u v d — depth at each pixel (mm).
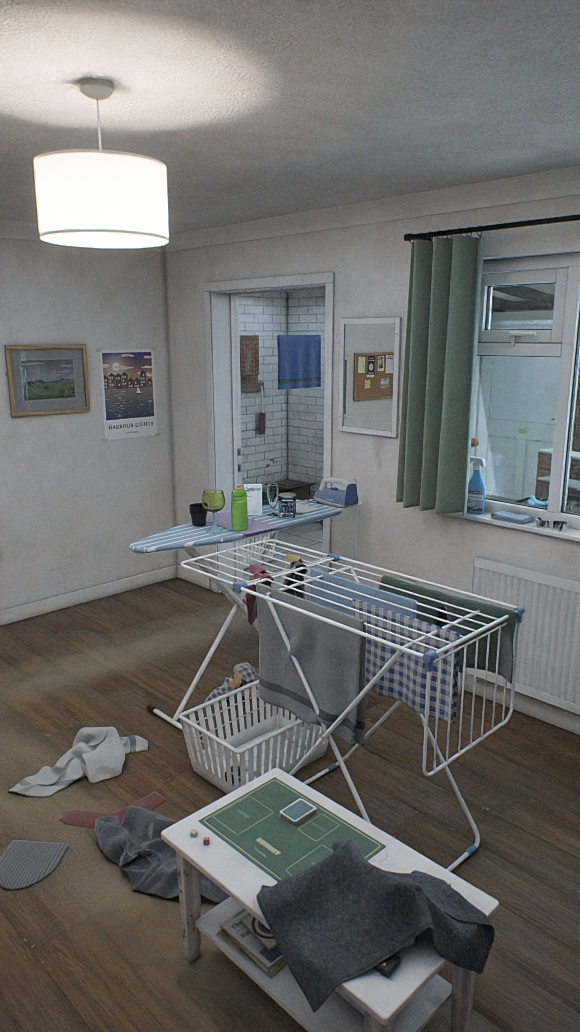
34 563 4623
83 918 2252
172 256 4831
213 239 4490
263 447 6923
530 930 2205
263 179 3037
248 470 6846
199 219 4081
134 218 1836
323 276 3898
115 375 4792
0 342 4232
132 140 2427
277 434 7029
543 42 1619
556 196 2949
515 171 2894
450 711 2130
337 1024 1754
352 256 3753
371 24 1524
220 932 2016
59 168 1785
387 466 3824
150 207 1866
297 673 2479
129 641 4292
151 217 1874
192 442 5027
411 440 3417
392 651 2337
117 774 2978
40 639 4321
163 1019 1919
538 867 2466
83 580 4894
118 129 2298
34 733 3300
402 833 2635
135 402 4934
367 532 4005
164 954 2121
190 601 4936
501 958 2106
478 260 3090
